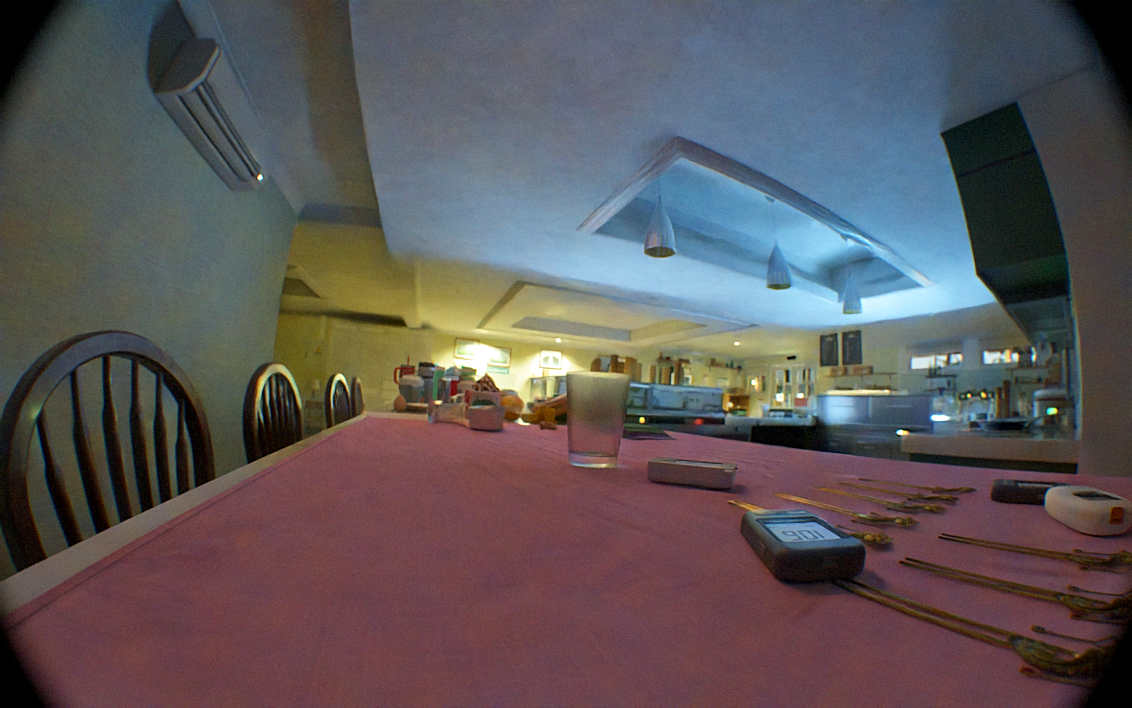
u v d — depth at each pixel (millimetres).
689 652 109
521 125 1501
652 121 1411
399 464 400
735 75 1079
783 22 804
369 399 6828
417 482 332
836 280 3630
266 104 1521
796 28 811
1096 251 477
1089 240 497
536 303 5303
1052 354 1497
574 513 282
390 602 129
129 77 627
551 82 1232
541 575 172
